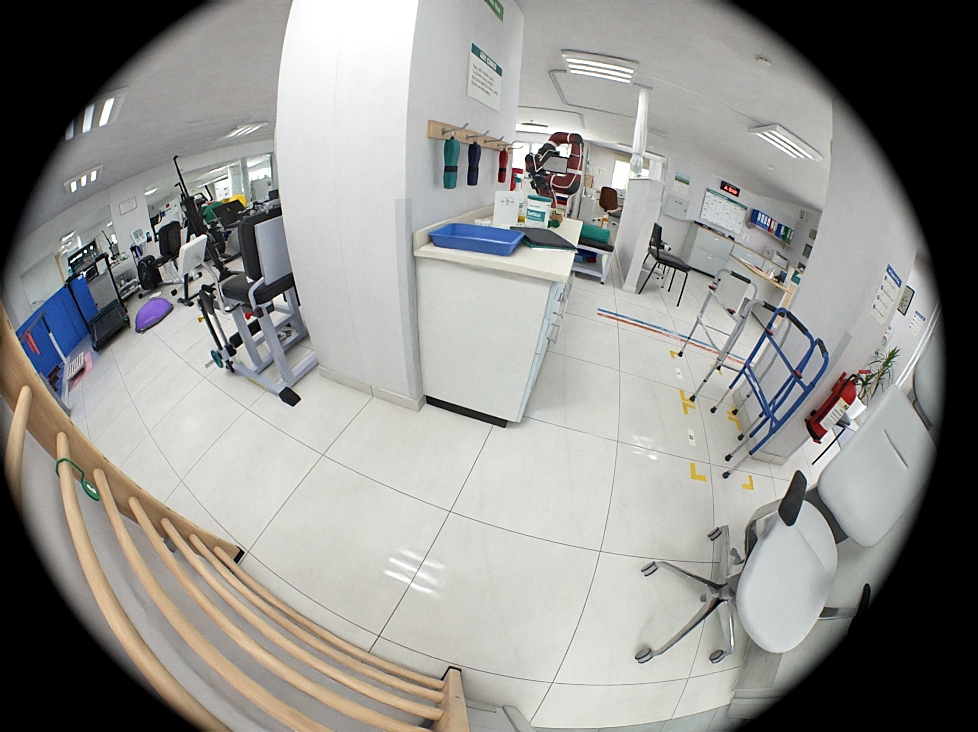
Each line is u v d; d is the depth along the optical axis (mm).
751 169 2320
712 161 3191
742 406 1419
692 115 1589
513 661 550
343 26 318
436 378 1297
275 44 612
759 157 1648
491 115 1004
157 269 2647
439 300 1028
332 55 418
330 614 640
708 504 983
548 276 815
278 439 1207
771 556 336
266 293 1091
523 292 895
